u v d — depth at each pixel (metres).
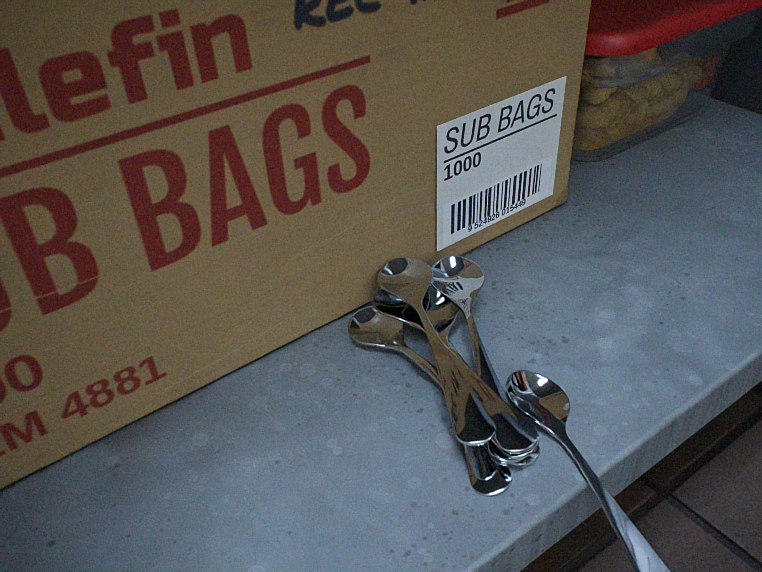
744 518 0.532
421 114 0.360
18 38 0.234
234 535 0.290
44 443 0.315
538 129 0.423
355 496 0.302
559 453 0.315
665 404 0.335
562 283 0.413
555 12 0.387
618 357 0.362
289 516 0.296
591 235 0.450
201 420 0.341
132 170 0.280
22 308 0.279
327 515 0.296
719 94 0.678
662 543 0.519
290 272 0.357
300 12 0.293
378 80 0.333
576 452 0.310
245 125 0.301
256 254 0.337
